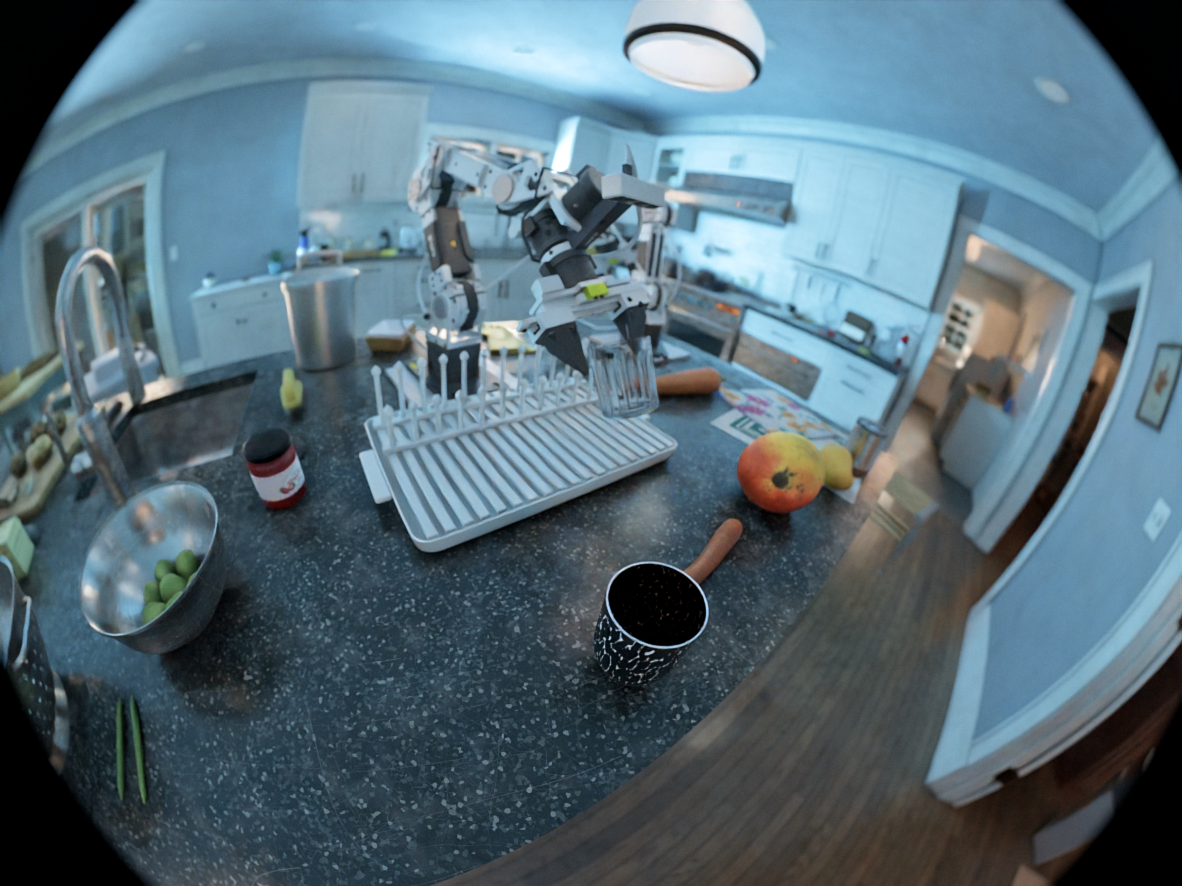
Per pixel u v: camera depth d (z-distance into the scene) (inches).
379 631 10.35
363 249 101.02
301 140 63.82
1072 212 29.78
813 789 28.57
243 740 5.22
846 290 99.48
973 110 31.81
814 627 52.09
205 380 20.97
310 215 86.82
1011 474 65.63
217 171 55.30
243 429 17.22
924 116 47.35
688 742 35.54
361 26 42.92
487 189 17.20
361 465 17.25
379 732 7.49
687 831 25.40
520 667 10.57
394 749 7.20
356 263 90.26
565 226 16.83
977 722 25.55
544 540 15.62
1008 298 137.30
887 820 21.66
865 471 24.00
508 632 11.60
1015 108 20.52
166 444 19.21
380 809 5.51
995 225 53.85
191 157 45.06
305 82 57.29
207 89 33.64
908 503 59.03
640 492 19.55
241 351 82.44
